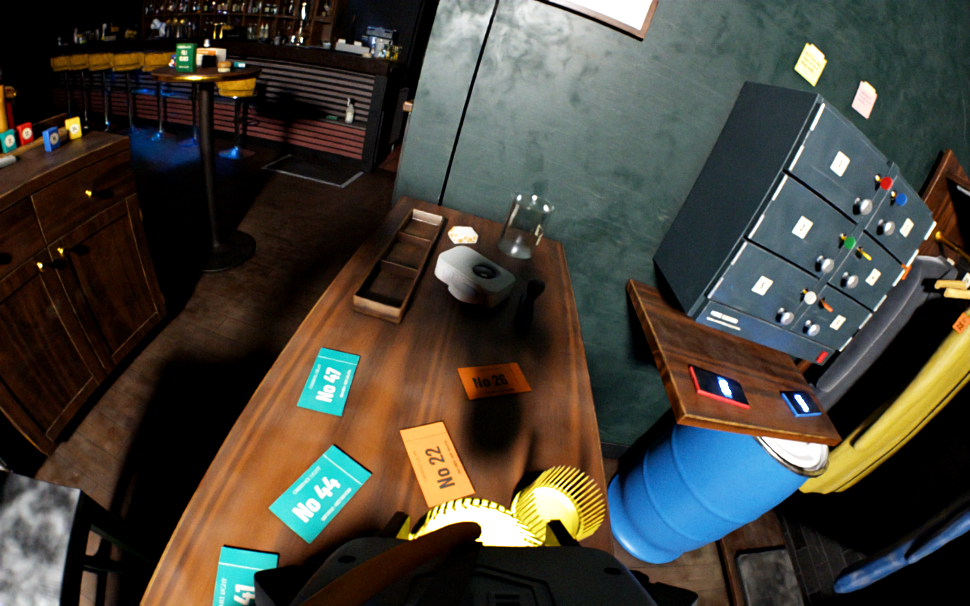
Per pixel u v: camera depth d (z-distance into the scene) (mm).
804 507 1113
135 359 1107
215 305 1494
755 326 673
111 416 892
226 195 2287
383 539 106
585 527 302
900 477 729
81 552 219
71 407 731
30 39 2303
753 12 517
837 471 761
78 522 233
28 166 503
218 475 259
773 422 611
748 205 569
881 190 452
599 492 366
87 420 827
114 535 301
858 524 821
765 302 635
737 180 612
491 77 685
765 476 741
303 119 3001
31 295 551
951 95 434
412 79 5426
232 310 1510
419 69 5573
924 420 605
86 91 2638
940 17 323
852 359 815
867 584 501
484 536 193
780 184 491
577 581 83
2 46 1792
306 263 1958
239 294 1603
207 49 1209
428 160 805
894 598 505
